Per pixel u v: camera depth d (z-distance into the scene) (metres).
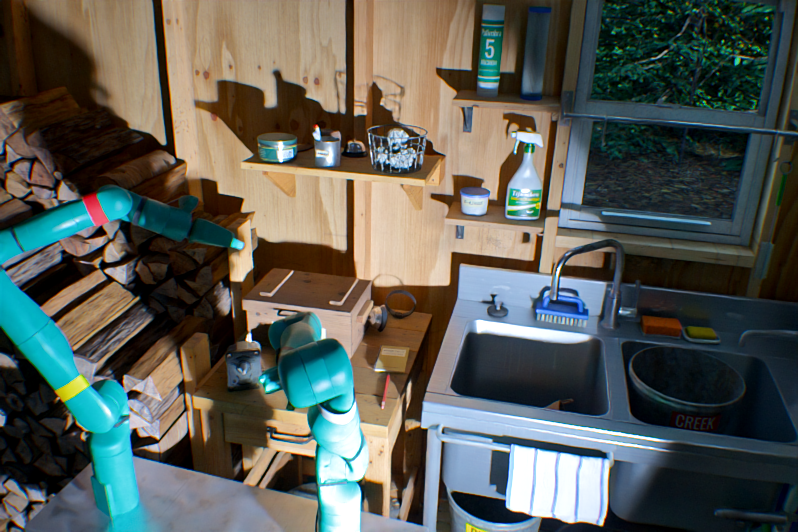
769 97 1.987
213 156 2.434
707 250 2.106
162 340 1.984
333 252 2.479
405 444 2.538
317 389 1.051
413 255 2.415
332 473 1.408
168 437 1.955
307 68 2.241
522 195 2.117
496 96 2.068
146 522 1.645
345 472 1.404
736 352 2.050
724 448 1.634
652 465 1.749
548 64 2.078
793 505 1.681
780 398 1.837
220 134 2.396
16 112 2.083
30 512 2.187
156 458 1.925
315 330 1.327
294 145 2.041
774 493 1.710
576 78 1.994
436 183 2.182
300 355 1.062
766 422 1.923
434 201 2.321
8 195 2.084
